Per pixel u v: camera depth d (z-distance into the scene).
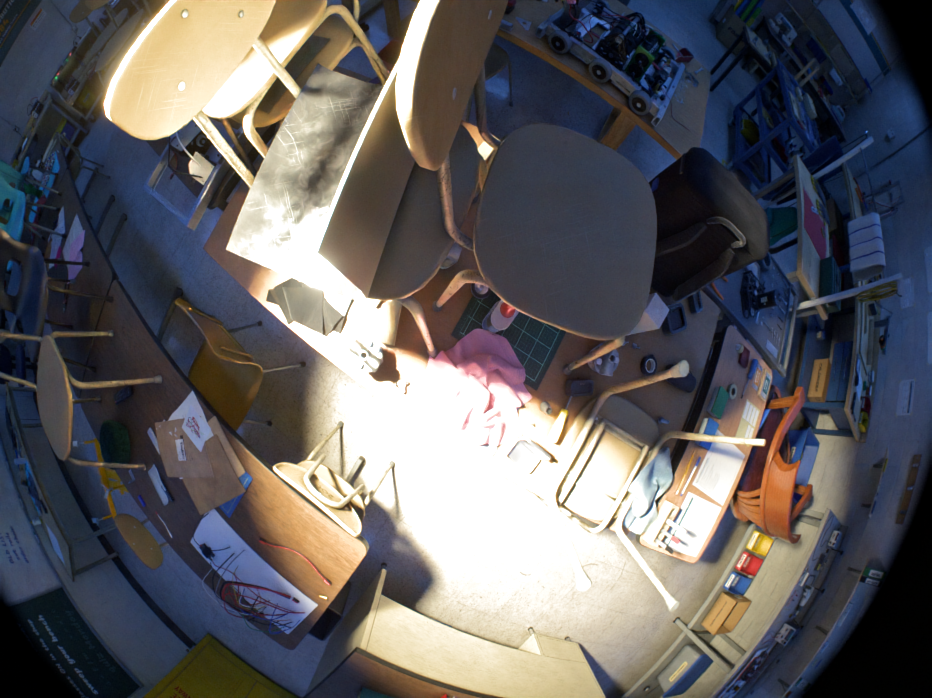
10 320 0.532
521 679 0.839
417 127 0.194
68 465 1.434
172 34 0.239
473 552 1.461
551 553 1.446
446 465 1.552
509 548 1.461
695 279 0.705
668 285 0.869
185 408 0.886
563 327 0.505
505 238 0.531
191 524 0.809
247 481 0.848
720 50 2.149
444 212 0.475
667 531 0.777
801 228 0.935
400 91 0.177
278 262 0.512
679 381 0.853
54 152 1.179
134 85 0.224
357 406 1.605
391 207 0.348
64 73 1.366
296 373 1.634
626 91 1.055
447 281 0.952
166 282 1.729
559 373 0.904
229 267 0.968
